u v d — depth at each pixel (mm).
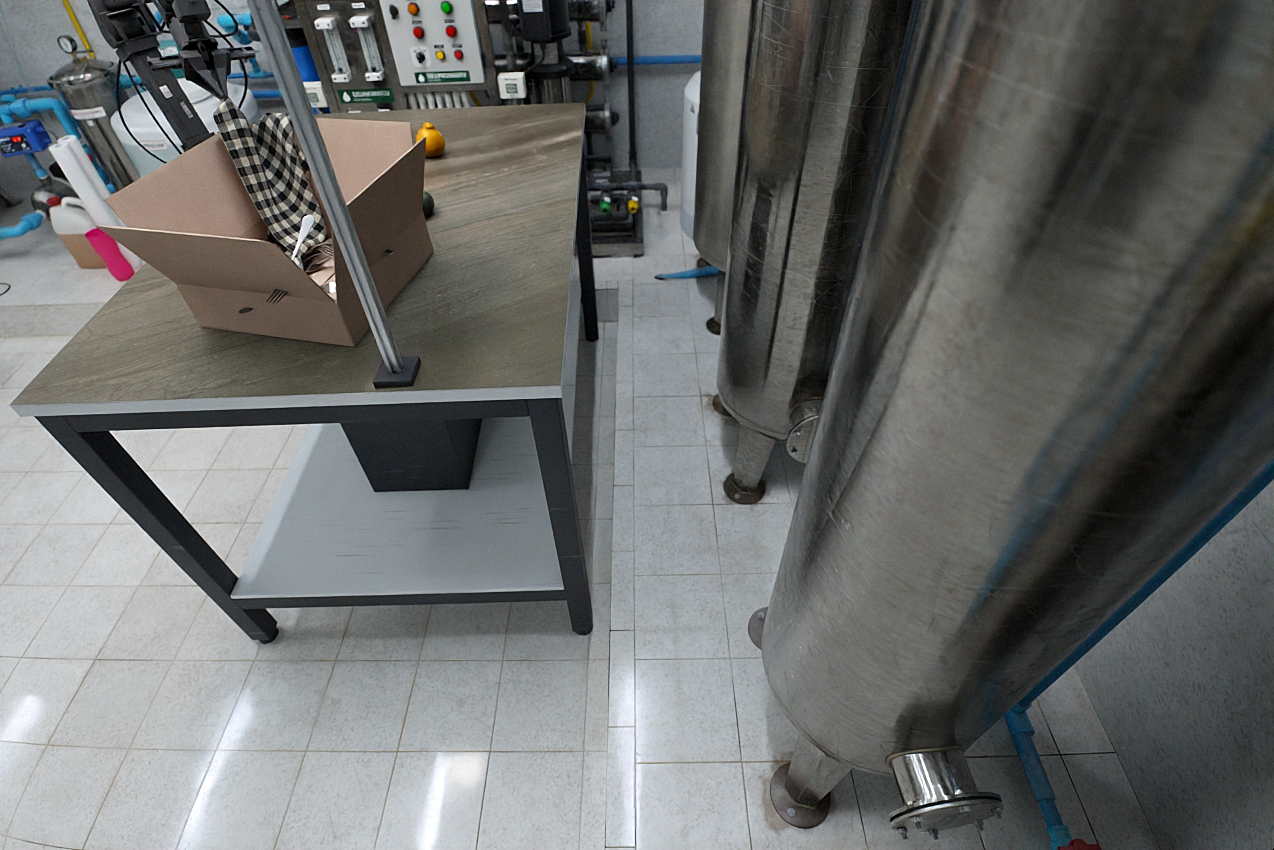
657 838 1114
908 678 754
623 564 1520
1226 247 338
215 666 1511
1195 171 324
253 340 1051
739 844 1104
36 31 2641
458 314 1088
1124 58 319
